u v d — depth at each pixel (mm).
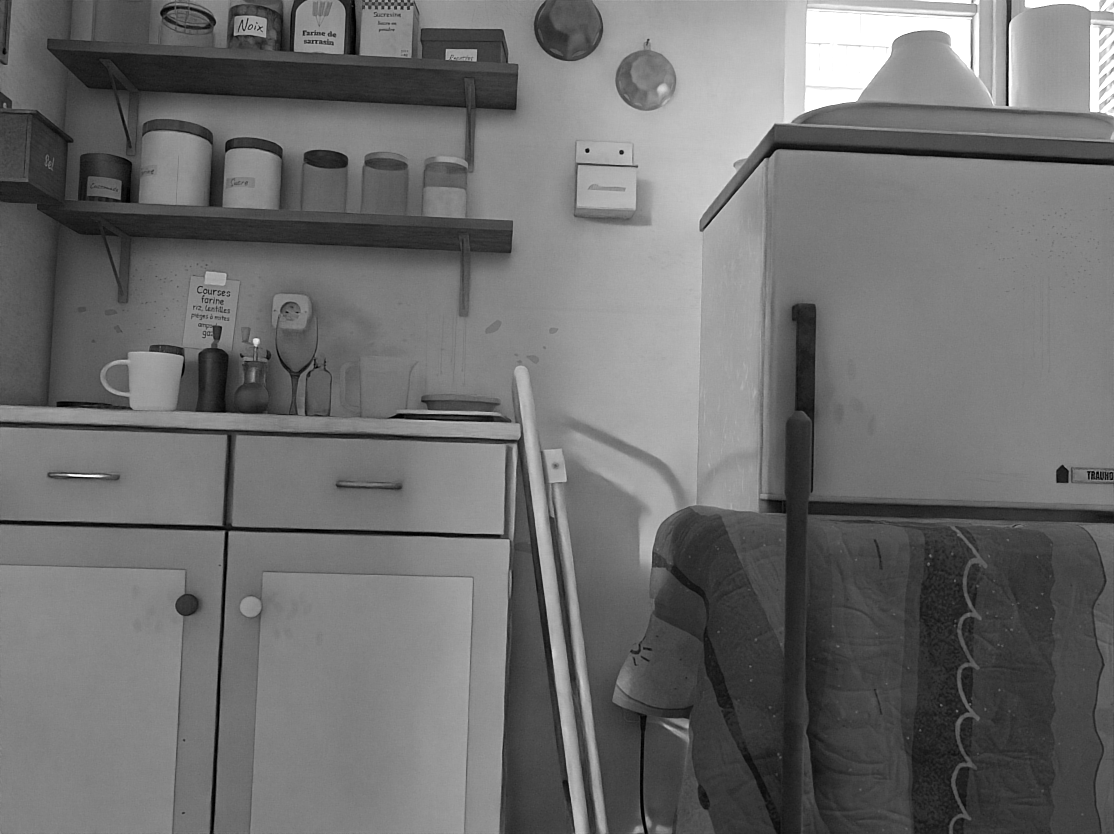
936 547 1084
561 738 1892
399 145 2057
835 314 1483
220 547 1567
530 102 2077
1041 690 1080
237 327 2018
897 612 1087
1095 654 1088
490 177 2064
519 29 2085
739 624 1054
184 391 2006
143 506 1564
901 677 1082
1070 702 1080
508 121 2073
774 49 2113
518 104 2076
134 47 1848
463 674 1574
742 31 2111
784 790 991
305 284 2031
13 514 1552
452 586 1581
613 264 2068
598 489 2040
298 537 1574
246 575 1567
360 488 1584
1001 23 2275
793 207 1489
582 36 2040
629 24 2098
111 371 2000
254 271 2027
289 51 1864
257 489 1575
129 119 2025
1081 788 1080
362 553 1579
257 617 1564
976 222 1503
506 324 2049
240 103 2044
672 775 2017
